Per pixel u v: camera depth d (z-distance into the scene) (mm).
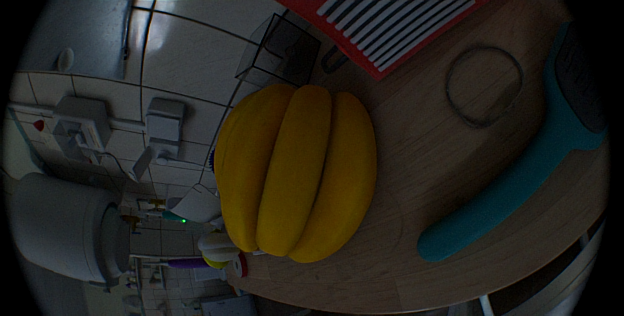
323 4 63
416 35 79
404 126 108
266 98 115
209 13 166
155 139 308
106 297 664
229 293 1985
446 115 84
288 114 102
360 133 104
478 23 54
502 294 254
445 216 73
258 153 111
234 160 108
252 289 254
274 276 204
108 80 156
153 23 134
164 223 746
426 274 78
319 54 193
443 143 86
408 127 106
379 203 116
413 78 103
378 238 111
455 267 65
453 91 80
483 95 63
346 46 90
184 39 185
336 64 128
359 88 142
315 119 99
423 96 97
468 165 72
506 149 52
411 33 80
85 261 155
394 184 109
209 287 1855
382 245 108
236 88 312
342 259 131
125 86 191
